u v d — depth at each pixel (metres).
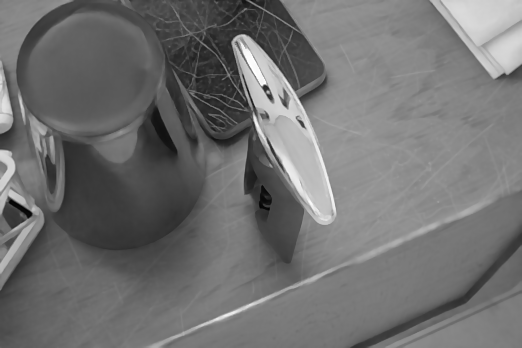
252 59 0.502
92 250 0.652
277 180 0.538
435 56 0.686
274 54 0.673
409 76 0.682
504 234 1.005
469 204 0.662
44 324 0.641
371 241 0.656
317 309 0.945
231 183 0.664
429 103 0.678
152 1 0.681
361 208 0.661
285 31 0.677
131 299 0.645
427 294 1.153
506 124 0.675
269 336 0.971
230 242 0.655
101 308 0.644
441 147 0.671
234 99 0.666
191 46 0.674
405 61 0.685
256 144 0.512
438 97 0.679
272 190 0.543
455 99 0.679
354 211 0.660
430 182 0.665
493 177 0.667
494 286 1.266
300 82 0.669
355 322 1.117
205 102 0.665
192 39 0.675
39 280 0.647
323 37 0.688
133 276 0.649
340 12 0.692
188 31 0.677
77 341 0.639
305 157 0.491
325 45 0.686
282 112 0.494
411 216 0.660
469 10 0.681
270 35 0.677
